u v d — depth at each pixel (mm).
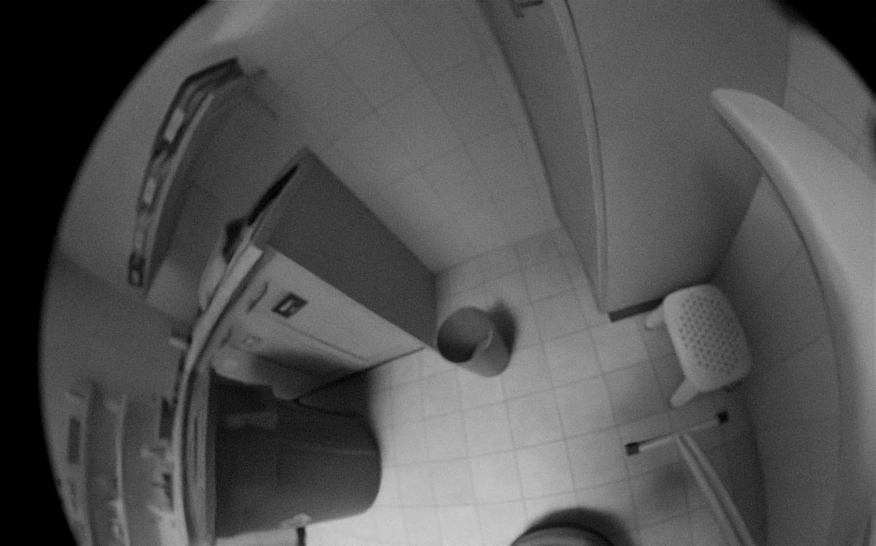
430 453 1088
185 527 454
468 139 735
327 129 541
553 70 264
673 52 134
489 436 1022
